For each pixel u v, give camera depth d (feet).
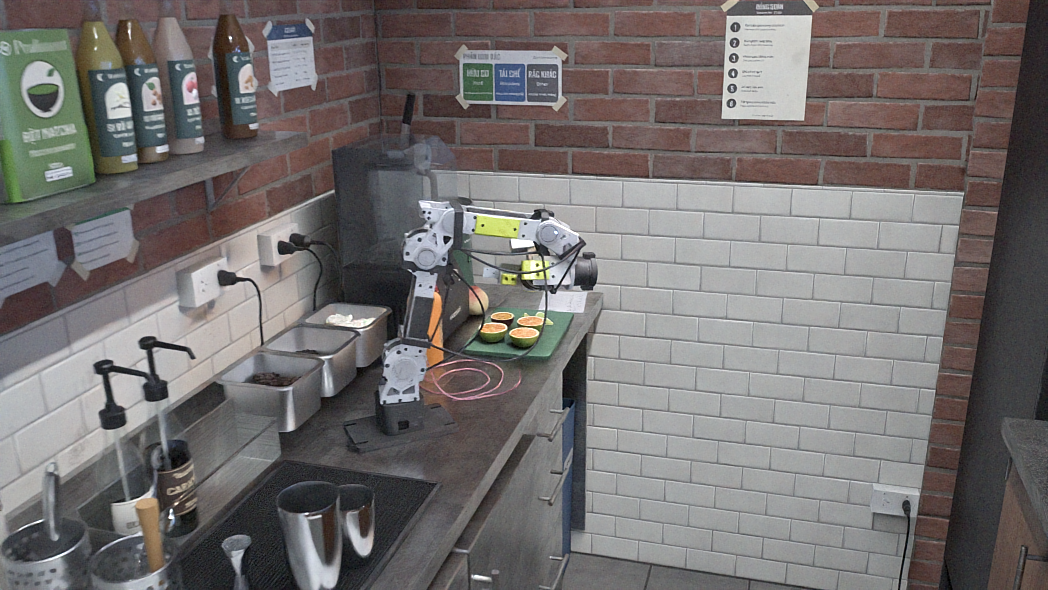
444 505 5.145
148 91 4.981
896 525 8.597
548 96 8.262
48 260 4.912
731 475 8.924
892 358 8.118
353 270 7.348
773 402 8.566
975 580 7.161
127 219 5.486
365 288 7.368
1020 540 5.616
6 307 4.670
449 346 7.445
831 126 7.661
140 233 5.633
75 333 5.152
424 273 5.636
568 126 8.302
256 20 6.661
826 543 8.863
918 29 7.241
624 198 8.362
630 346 8.801
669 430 8.963
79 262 5.130
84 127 4.457
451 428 5.971
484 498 5.606
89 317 5.250
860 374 8.245
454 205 5.622
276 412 5.695
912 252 7.790
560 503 7.949
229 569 4.548
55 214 4.089
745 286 8.296
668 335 8.655
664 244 8.389
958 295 7.795
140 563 4.098
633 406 8.993
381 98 8.740
